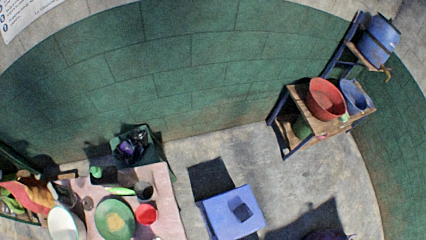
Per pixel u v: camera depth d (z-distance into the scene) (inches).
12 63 11.34
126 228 20.08
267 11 25.42
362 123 60.19
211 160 56.73
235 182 53.66
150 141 39.14
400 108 37.15
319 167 58.39
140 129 40.38
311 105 40.76
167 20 22.68
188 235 43.73
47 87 21.48
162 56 28.76
